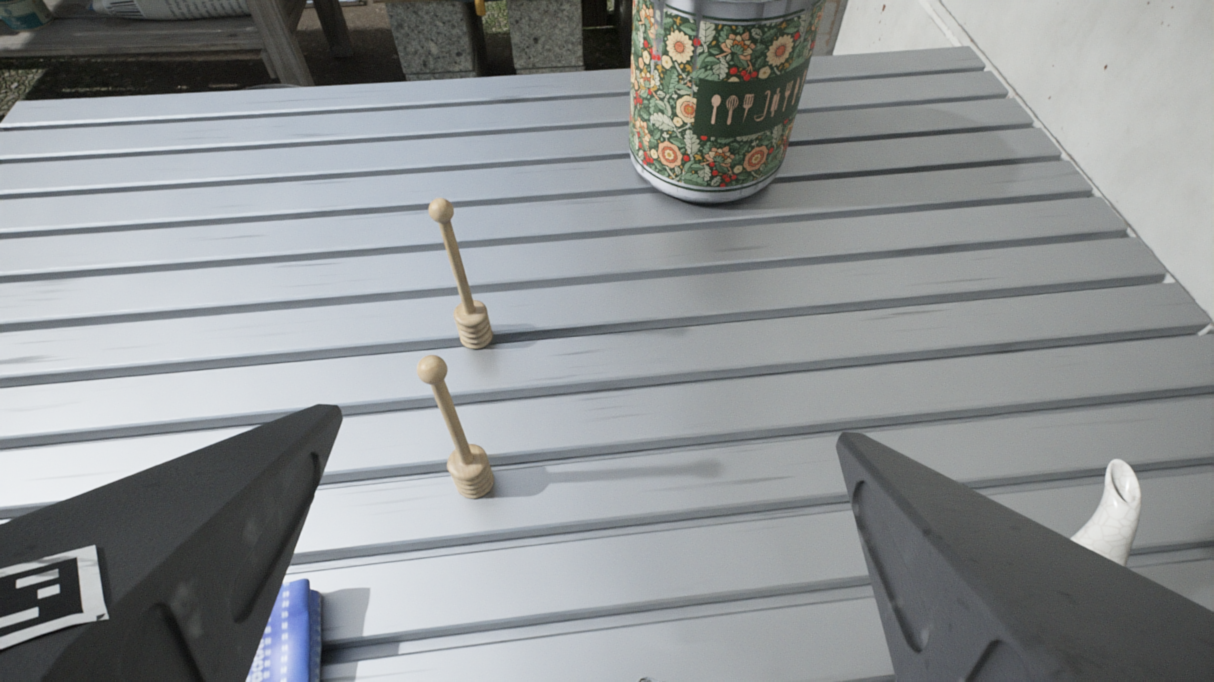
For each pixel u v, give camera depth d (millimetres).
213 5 1698
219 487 77
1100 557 75
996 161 521
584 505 342
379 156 519
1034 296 431
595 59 2176
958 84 582
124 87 2060
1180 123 494
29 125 543
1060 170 509
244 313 421
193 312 428
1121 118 543
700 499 344
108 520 69
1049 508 342
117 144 527
